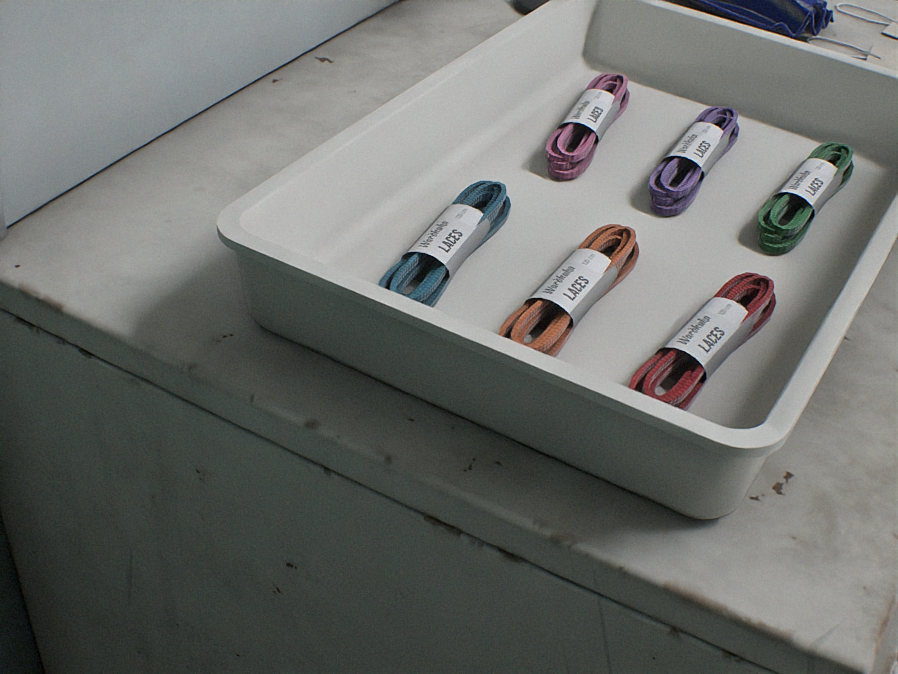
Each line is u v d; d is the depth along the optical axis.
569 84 0.619
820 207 0.519
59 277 0.465
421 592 0.421
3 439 0.530
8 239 0.484
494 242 0.494
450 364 0.394
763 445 0.341
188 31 0.544
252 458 0.432
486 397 0.394
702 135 0.551
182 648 0.541
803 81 0.585
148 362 0.436
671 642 0.367
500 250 0.489
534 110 0.592
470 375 0.391
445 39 0.666
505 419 0.395
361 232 0.492
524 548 0.380
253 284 0.427
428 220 0.505
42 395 0.490
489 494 0.383
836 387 0.436
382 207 0.504
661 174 0.522
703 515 0.371
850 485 0.394
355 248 0.485
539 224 0.507
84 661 0.611
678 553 0.367
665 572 0.360
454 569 0.404
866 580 0.360
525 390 0.381
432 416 0.412
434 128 0.525
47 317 0.458
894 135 0.572
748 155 0.569
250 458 0.433
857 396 0.433
